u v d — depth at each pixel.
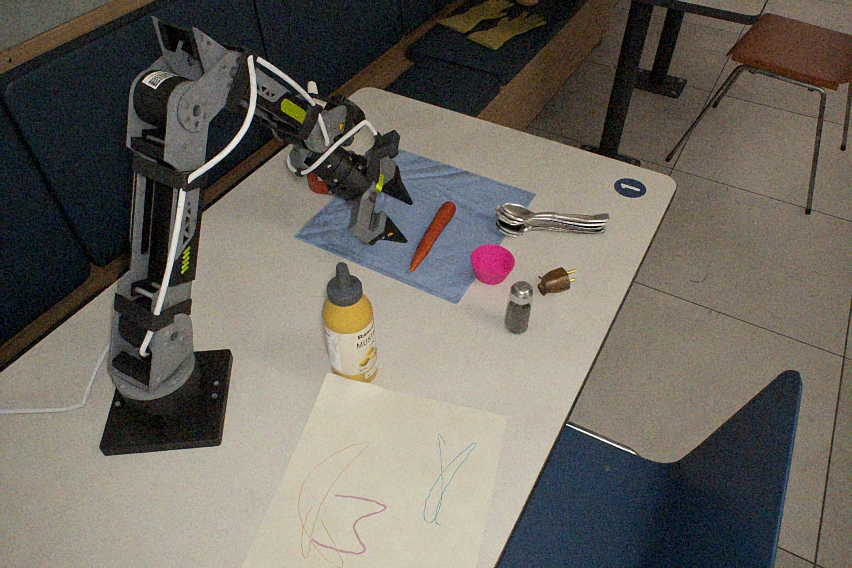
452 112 1.357
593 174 1.209
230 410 0.844
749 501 0.758
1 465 0.787
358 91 1.414
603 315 0.965
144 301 0.759
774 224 2.252
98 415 0.837
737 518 0.766
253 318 0.955
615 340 1.884
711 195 2.363
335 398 0.853
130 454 0.799
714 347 1.869
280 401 0.854
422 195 1.160
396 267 1.031
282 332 0.937
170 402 0.781
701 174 2.452
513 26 2.268
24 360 0.898
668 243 2.179
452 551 0.718
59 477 0.777
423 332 0.939
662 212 1.133
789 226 2.245
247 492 0.765
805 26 2.332
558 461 1.123
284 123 0.885
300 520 0.742
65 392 0.862
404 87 1.994
